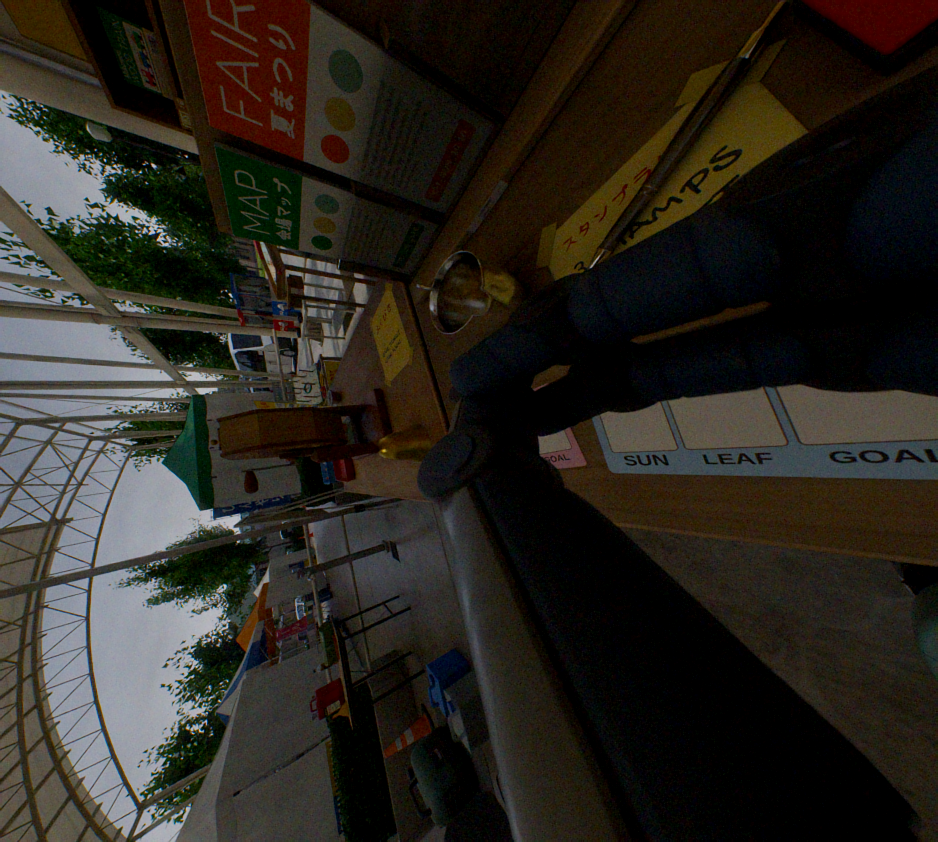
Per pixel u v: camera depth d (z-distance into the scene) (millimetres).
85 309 3616
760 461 145
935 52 98
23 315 3442
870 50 102
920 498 110
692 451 169
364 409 705
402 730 3018
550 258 233
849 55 111
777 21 121
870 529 121
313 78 201
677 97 155
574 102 202
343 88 209
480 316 228
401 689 3138
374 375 668
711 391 51
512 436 53
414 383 487
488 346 58
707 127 147
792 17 121
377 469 746
